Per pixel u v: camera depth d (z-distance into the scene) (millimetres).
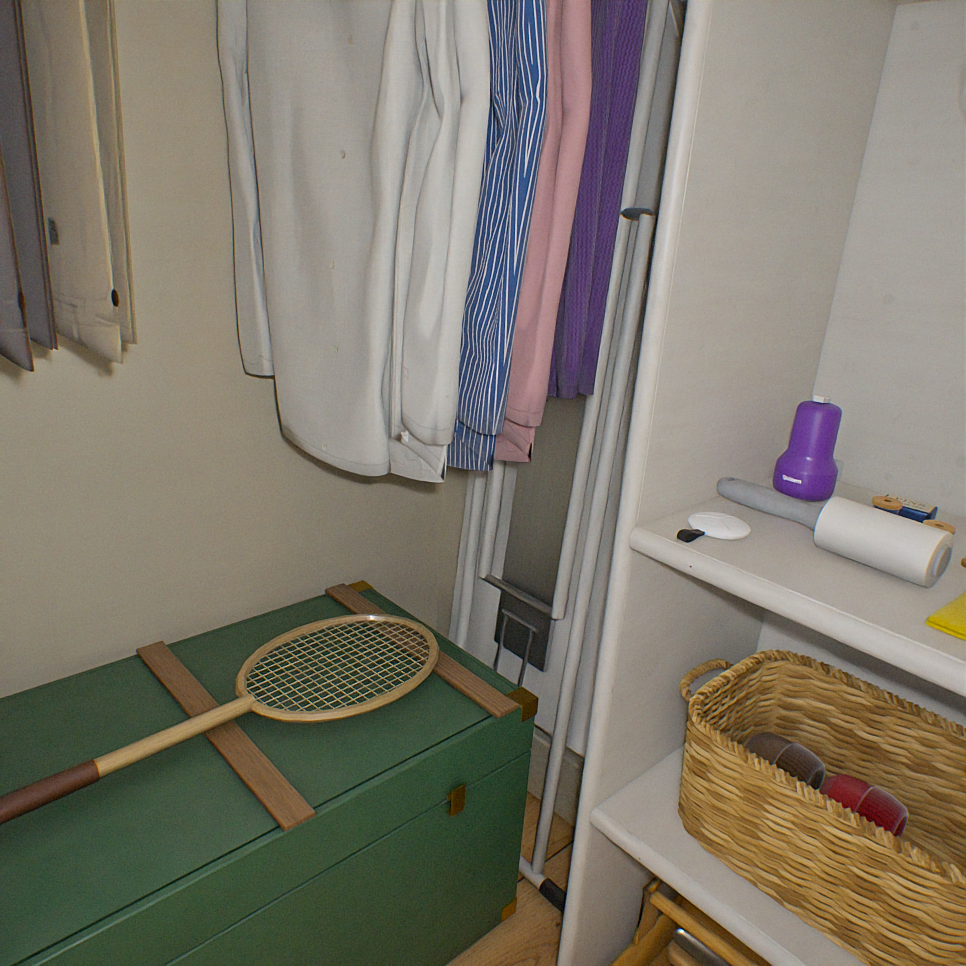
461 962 1179
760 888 783
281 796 898
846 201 856
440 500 1587
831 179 818
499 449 997
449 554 1607
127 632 1210
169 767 942
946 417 840
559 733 1230
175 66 1017
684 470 793
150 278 1075
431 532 1597
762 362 836
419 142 759
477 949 1201
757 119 695
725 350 777
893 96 820
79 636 1160
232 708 1009
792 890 759
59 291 735
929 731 846
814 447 840
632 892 1030
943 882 644
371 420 886
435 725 1049
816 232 831
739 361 802
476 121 694
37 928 731
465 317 835
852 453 922
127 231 695
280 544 1354
